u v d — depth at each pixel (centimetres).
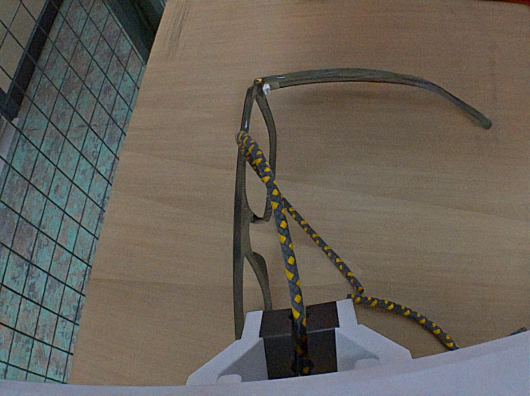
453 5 26.8
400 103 25.5
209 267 25.7
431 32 26.6
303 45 29.4
